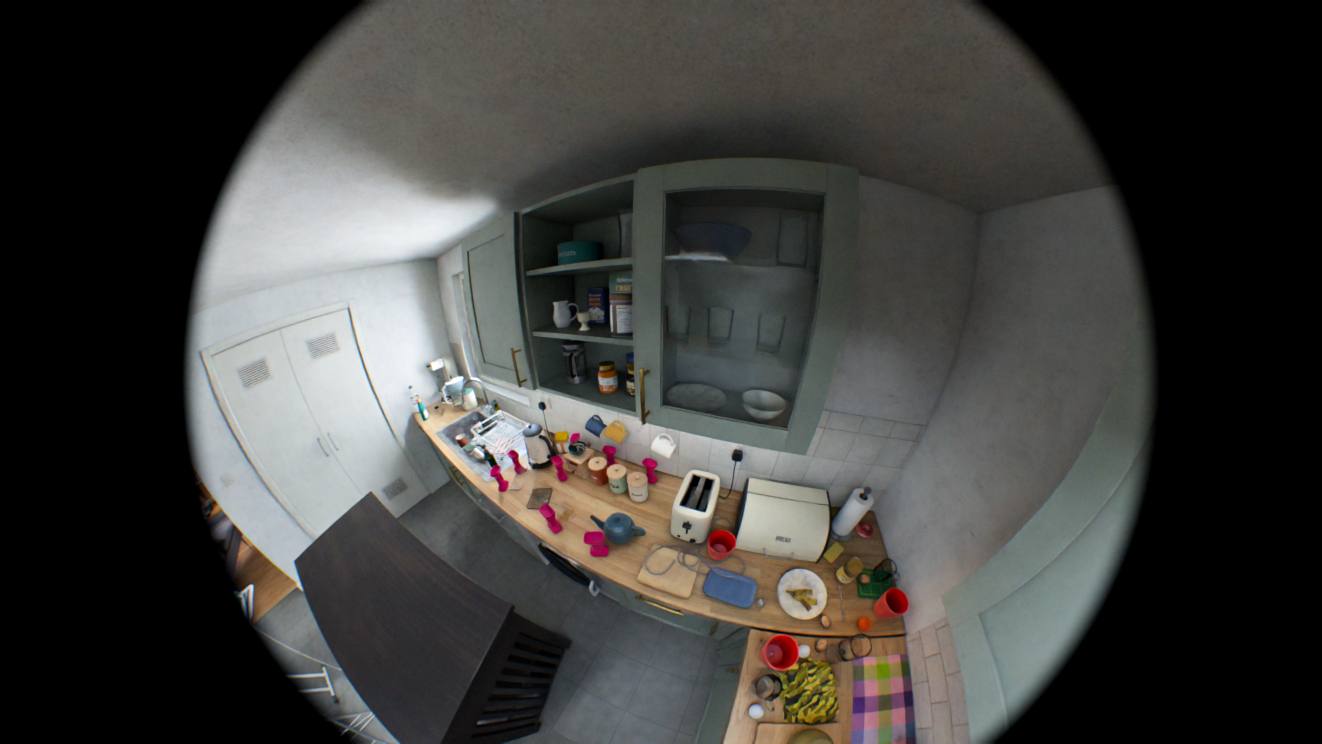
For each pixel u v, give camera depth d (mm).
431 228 741
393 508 1120
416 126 164
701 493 859
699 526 739
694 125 390
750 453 949
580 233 836
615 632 910
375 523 492
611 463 1173
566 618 942
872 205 466
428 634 254
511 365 868
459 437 1374
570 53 151
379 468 1056
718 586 620
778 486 859
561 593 1095
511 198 722
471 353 1700
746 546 739
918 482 581
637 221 476
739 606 539
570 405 1251
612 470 1022
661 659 773
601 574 653
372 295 928
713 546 776
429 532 1177
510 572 1139
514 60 131
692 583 629
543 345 845
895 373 621
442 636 274
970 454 368
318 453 546
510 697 309
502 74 151
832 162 431
